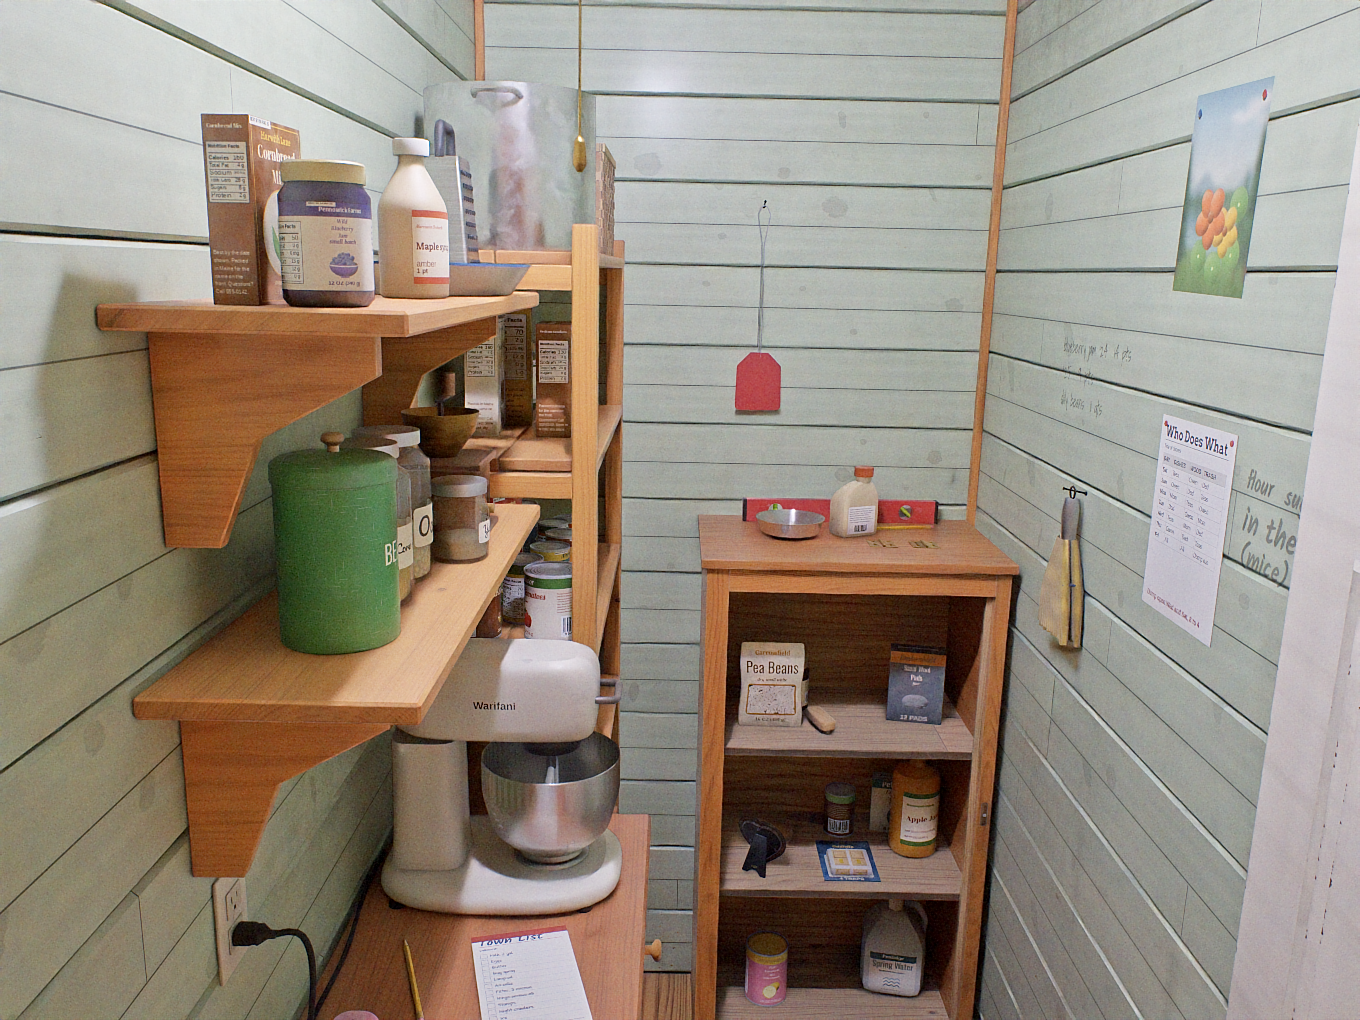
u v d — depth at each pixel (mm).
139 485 916
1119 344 1749
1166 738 1553
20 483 750
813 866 2478
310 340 922
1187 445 1505
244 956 1166
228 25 1076
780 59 2359
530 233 1716
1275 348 1291
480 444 1868
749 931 2807
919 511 2518
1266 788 1074
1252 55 1357
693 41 2351
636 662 2657
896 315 2477
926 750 2315
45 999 797
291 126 1254
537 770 1686
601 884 1544
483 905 1500
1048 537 2061
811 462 2551
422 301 1077
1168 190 1584
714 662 2233
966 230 2437
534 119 1682
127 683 913
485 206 1700
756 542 2314
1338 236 1172
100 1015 872
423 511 1237
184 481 949
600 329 2484
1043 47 2148
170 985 994
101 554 858
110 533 871
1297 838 1006
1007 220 2363
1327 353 990
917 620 2626
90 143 829
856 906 2792
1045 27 2139
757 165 2407
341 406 1462
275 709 908
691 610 2629
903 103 2379
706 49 2355
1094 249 1863
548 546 2043
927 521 2524
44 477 779
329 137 1389
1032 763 2124
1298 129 1253
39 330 769
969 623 2437
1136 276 1689
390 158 1682
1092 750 1824
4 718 737
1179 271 1538
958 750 2318
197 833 1021
